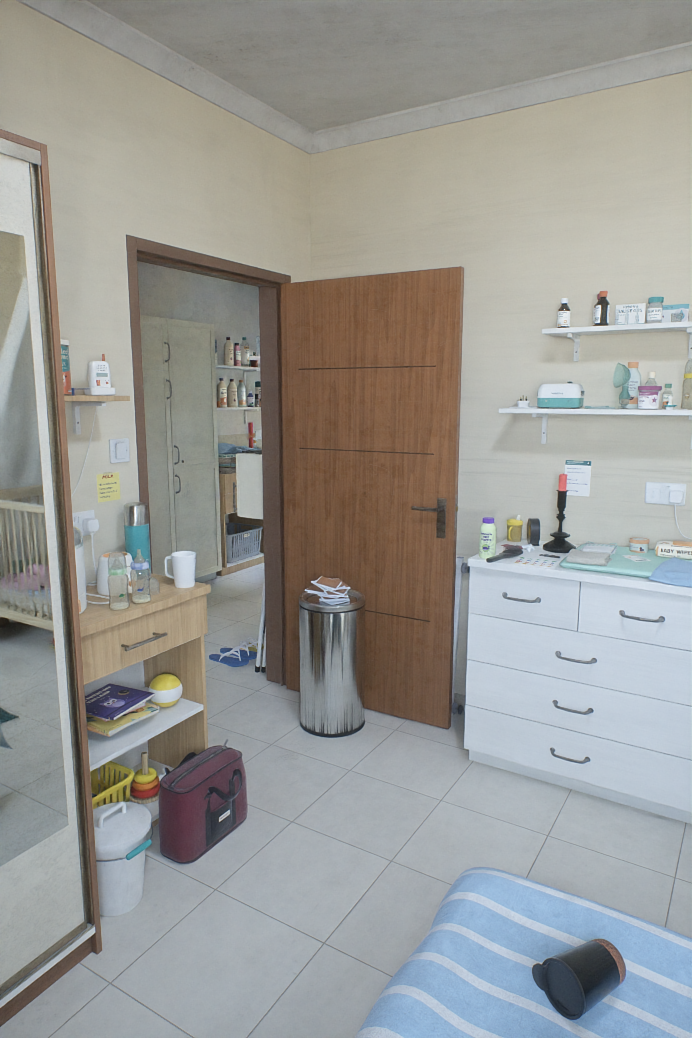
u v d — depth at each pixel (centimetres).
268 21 226.3
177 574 236.9
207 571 550.9
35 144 150.1
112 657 210.4
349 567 323.5
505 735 268.8
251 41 239.0
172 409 502.9
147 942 190.3
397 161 308.2
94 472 240.8
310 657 301.5
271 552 351.2
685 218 253.0
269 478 344.8
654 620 229.6
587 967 111.4
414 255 310.4
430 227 304.6
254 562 613.0
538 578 252.6
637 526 277.4
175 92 256.5
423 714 315.5
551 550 274.6
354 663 302.7
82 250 228.7
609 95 260.1
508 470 302.1
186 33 233.8
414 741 301.2
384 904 204.5
